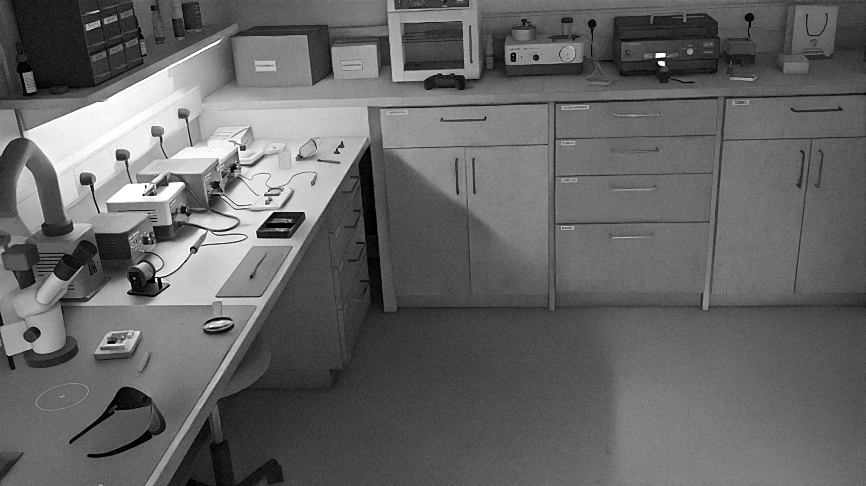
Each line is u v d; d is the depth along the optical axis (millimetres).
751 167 3173
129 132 2603
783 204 3215
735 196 3221
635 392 2919
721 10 3485
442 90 3232
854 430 2659
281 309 2938
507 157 3248
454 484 2522
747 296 3438
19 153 1781
